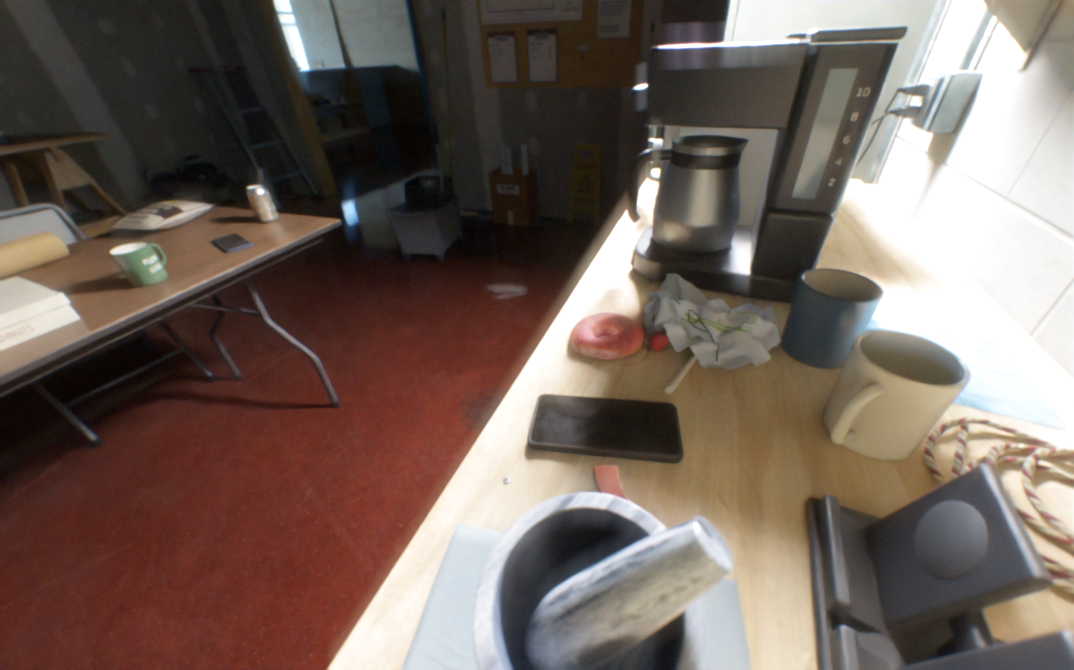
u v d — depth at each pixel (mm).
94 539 1280
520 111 3219
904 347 385
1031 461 359
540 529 251
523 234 3303
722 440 404
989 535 226
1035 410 423
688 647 191
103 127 3260
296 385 1856
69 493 1421
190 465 1504
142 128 3482
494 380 1841
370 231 3473
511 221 3483
